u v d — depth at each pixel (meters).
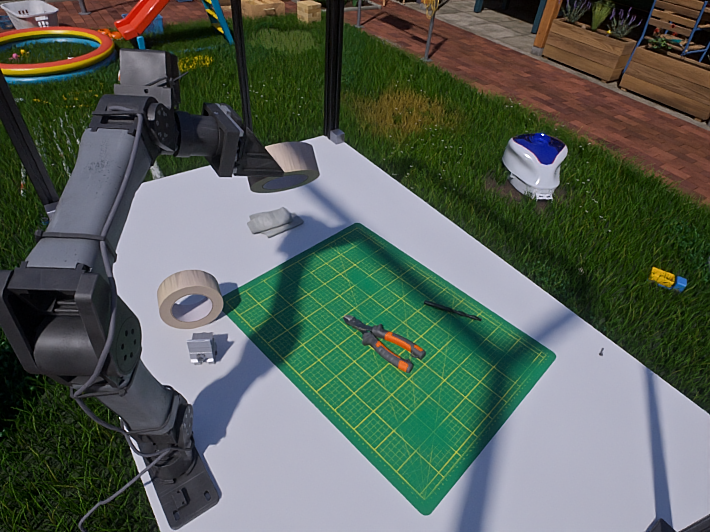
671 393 0.873
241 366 0.849
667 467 0.759
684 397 0.868
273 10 5.405
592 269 2.263
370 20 5.845
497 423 0.796
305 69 4.148
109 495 1.372
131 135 0.458
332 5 1.270
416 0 6.939
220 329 0.911
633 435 0.800
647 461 0.765
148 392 0.523
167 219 1.163
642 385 0.882
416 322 0.960
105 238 0.394
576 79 4.704
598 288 2.186
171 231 1.129
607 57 4.568
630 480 0.738
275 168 0.676
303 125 3.291
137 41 4.122
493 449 0.762
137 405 0.510
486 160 3.177
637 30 6.603
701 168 3.390
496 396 0.838
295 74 4.097
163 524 0.641
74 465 1.453
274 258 1.082
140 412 0.528
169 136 0.529
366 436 0.761
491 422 0.797
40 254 0.376
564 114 3.961
